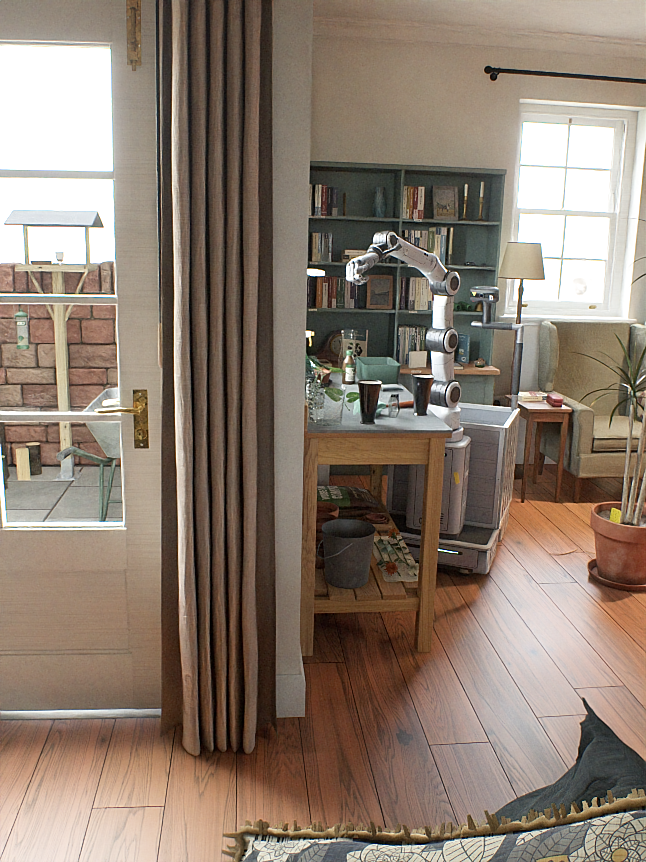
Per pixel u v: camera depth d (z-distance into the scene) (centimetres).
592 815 68.1
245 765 214.0
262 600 221.6
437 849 72.1
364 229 483.6
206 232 198.6
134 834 186.3
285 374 213.8
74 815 191.8
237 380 194.1
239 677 225.5
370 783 207.9
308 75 195.9
